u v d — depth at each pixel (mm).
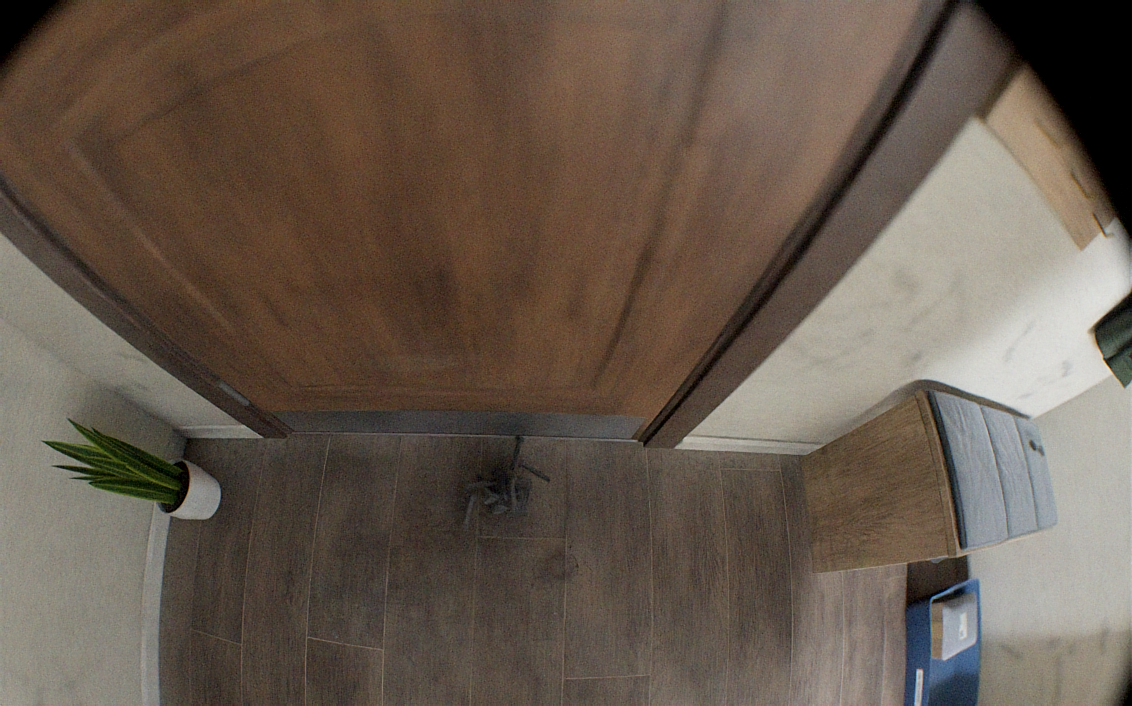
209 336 470
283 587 771
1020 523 345
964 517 361
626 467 856
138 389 612
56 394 437
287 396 685
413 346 528
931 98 84
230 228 287
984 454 391
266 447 877
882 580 748
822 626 725
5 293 222
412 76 177
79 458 443
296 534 810
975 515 358
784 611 743
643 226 315
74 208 181
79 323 361
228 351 516
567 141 234
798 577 767
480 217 314
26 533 358
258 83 154
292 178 249
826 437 771
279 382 619
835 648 704
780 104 164
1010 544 524
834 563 693
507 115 213
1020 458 389
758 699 682
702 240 319
